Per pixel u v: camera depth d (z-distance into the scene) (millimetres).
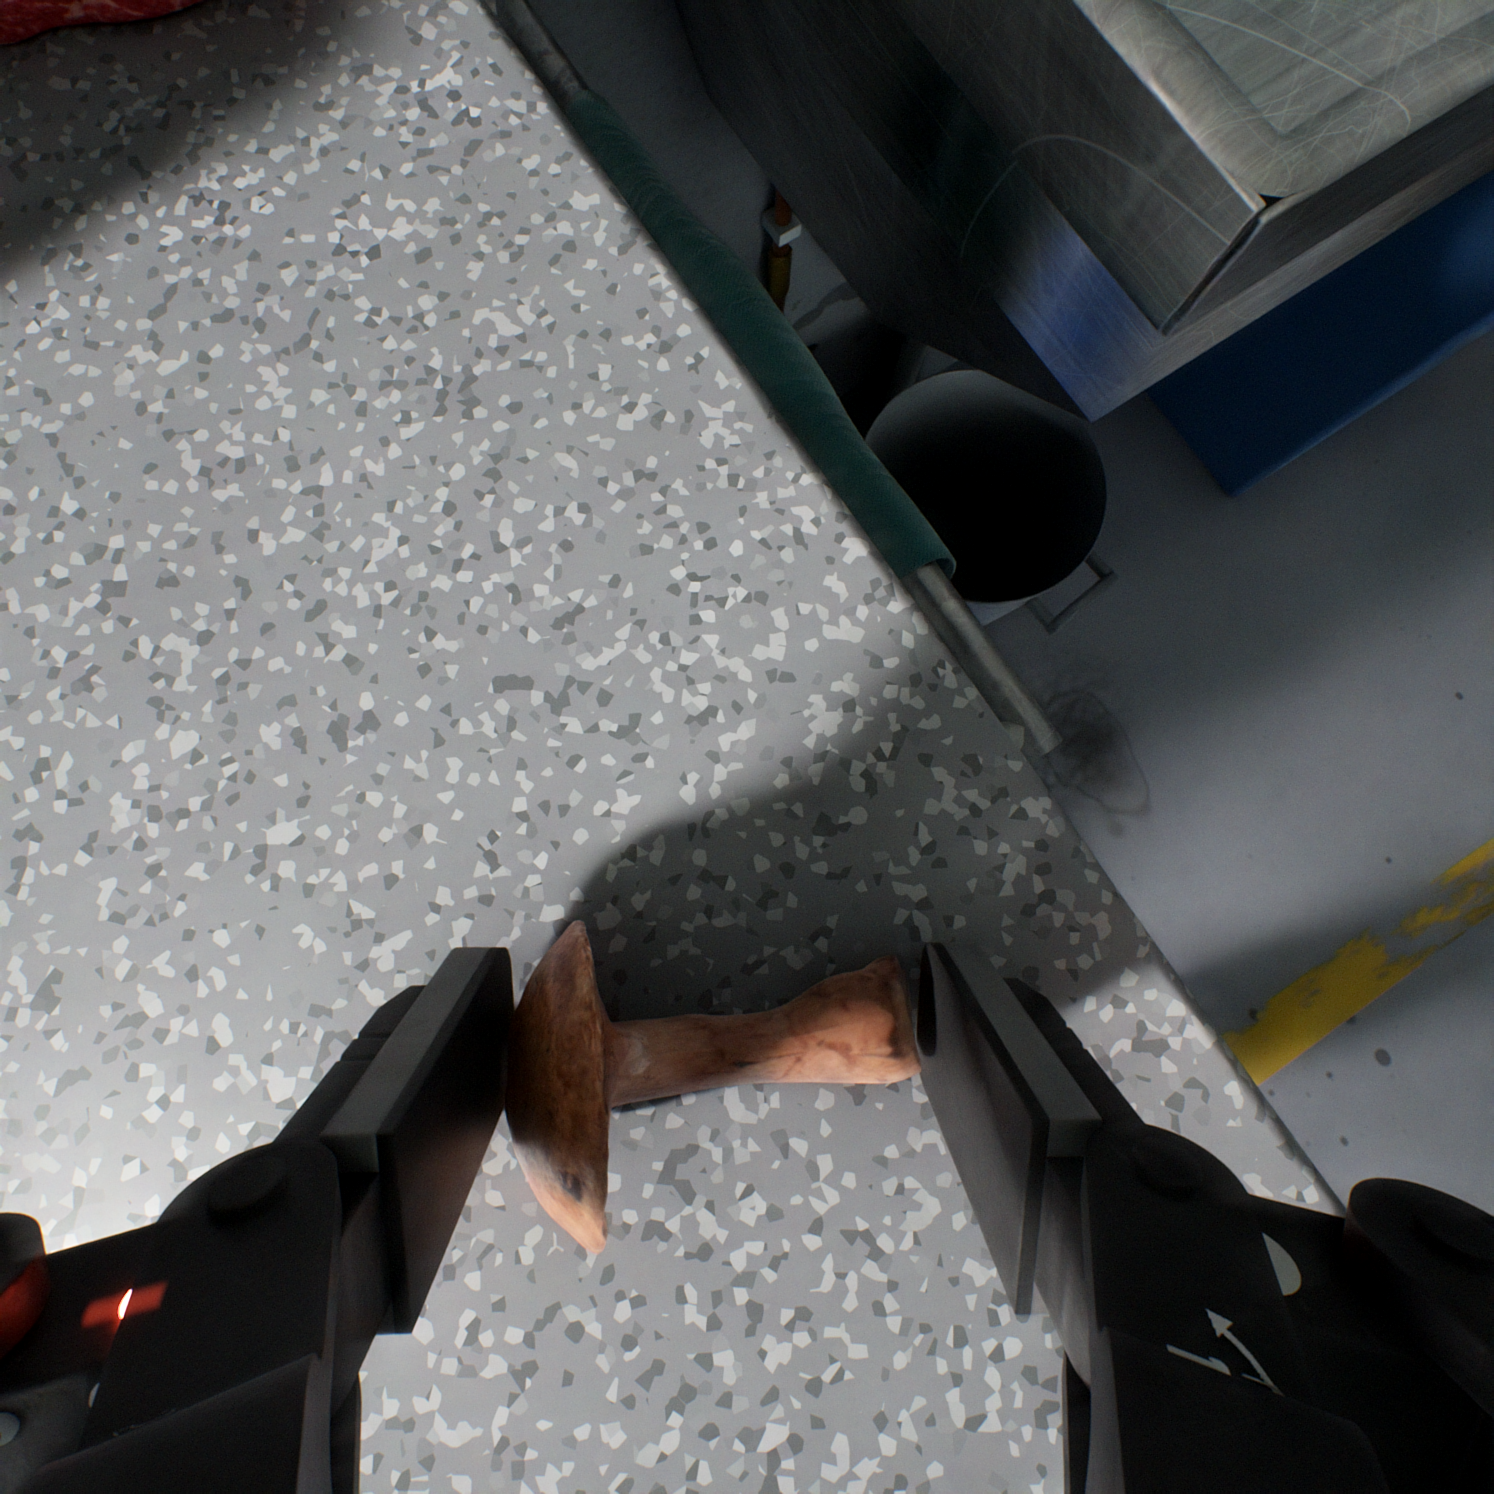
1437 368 1125
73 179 134
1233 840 1005
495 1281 104
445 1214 77
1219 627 1056
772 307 238
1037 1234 69
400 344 129
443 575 122
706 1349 103
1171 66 196
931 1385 102
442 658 119
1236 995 972
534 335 129
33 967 111
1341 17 201
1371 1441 53
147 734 117
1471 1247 52
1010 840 115
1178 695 1039
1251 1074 954
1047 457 876
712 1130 108
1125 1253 53
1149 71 198
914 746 117
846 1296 104
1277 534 1080
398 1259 68
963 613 220
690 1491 100
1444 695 1040
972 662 219
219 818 115
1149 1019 110
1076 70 214
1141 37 198
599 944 112
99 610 121
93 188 134
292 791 116
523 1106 86
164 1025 110
